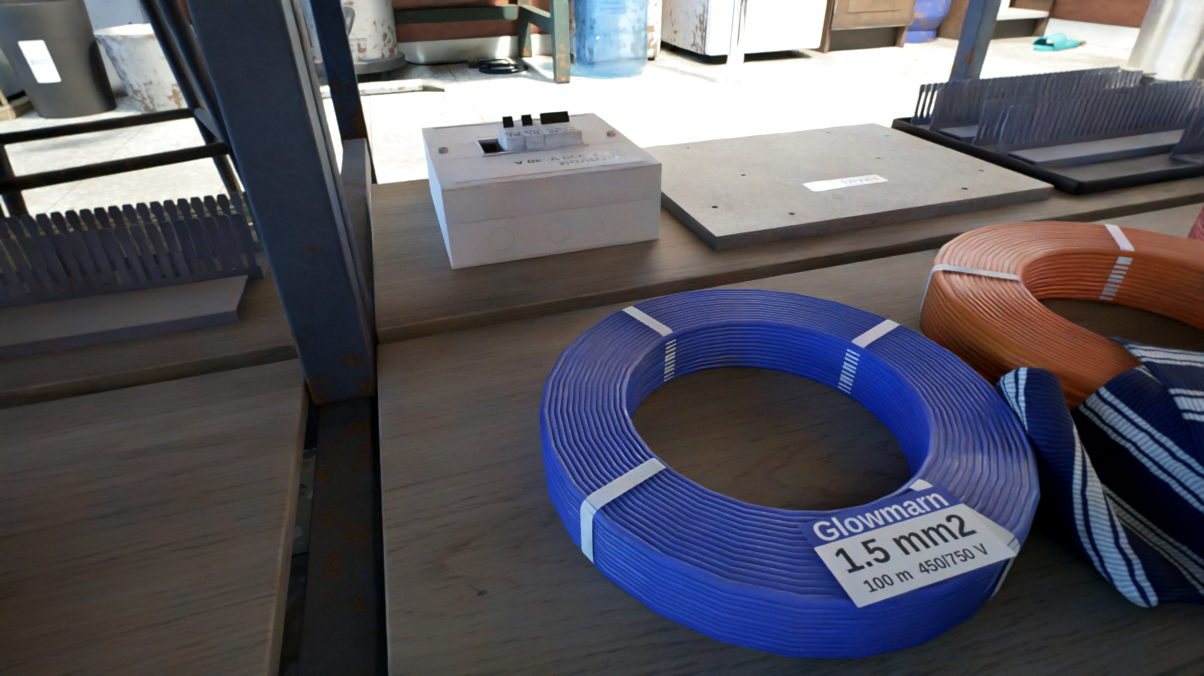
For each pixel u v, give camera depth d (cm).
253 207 33.4
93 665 24.4
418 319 46.2
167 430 36.1
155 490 32.1
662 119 172.8
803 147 76.8
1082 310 45.8
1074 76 91.4
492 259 53.7
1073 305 46.5
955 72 123.5
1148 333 43.1
